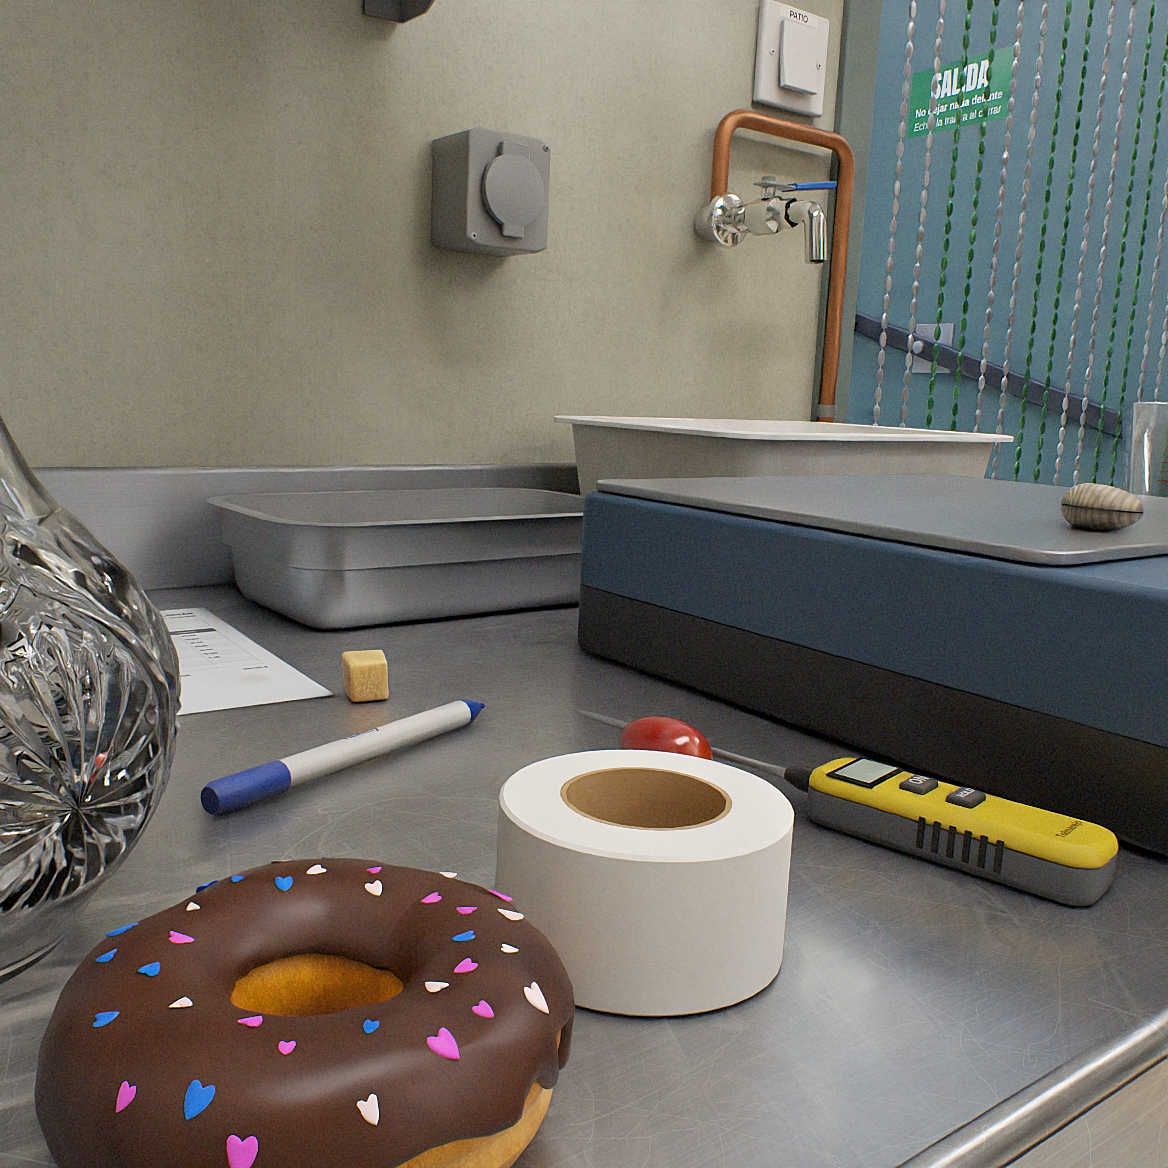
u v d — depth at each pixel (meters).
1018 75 2.114
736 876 0.260
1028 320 2.121
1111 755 0.374
